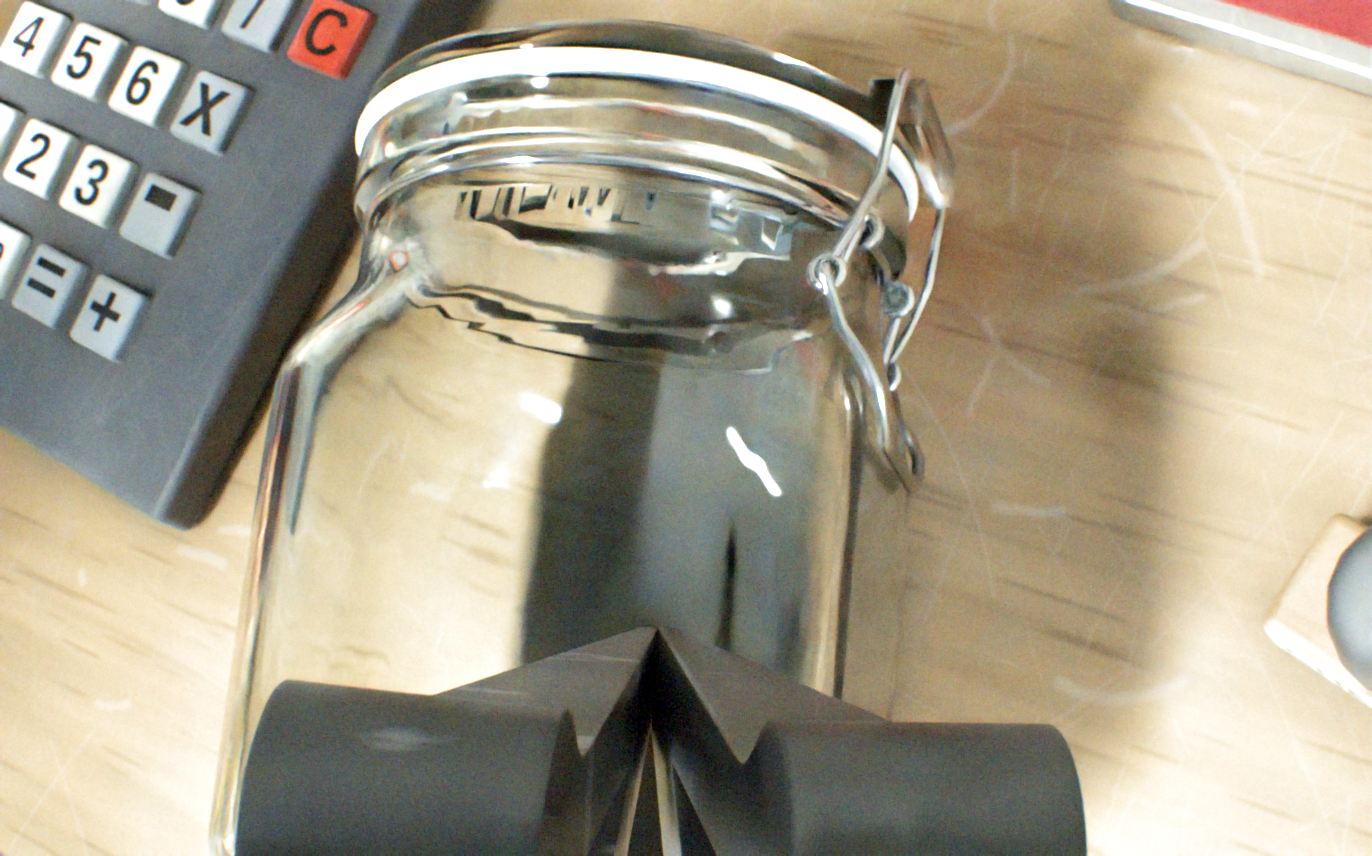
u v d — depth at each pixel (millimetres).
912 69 448
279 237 474
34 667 492
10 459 513
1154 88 426
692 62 351
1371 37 396
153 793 469
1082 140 428
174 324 481
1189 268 412
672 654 194
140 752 474
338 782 132
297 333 489
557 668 183
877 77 451
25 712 490
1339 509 387
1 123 515
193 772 467
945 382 425
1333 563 365
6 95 523
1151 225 418
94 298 488
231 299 476
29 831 480
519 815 132
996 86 439
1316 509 389
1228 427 400
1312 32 404
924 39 449
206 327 477
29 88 520
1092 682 396
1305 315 400
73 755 481
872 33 454
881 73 450
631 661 189
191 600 480
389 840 131
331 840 131
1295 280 403
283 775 132
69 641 490
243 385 477
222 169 486
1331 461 391
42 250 499
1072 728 395
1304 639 364
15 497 509
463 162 356
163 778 469
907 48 450
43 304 495
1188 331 409
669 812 192
